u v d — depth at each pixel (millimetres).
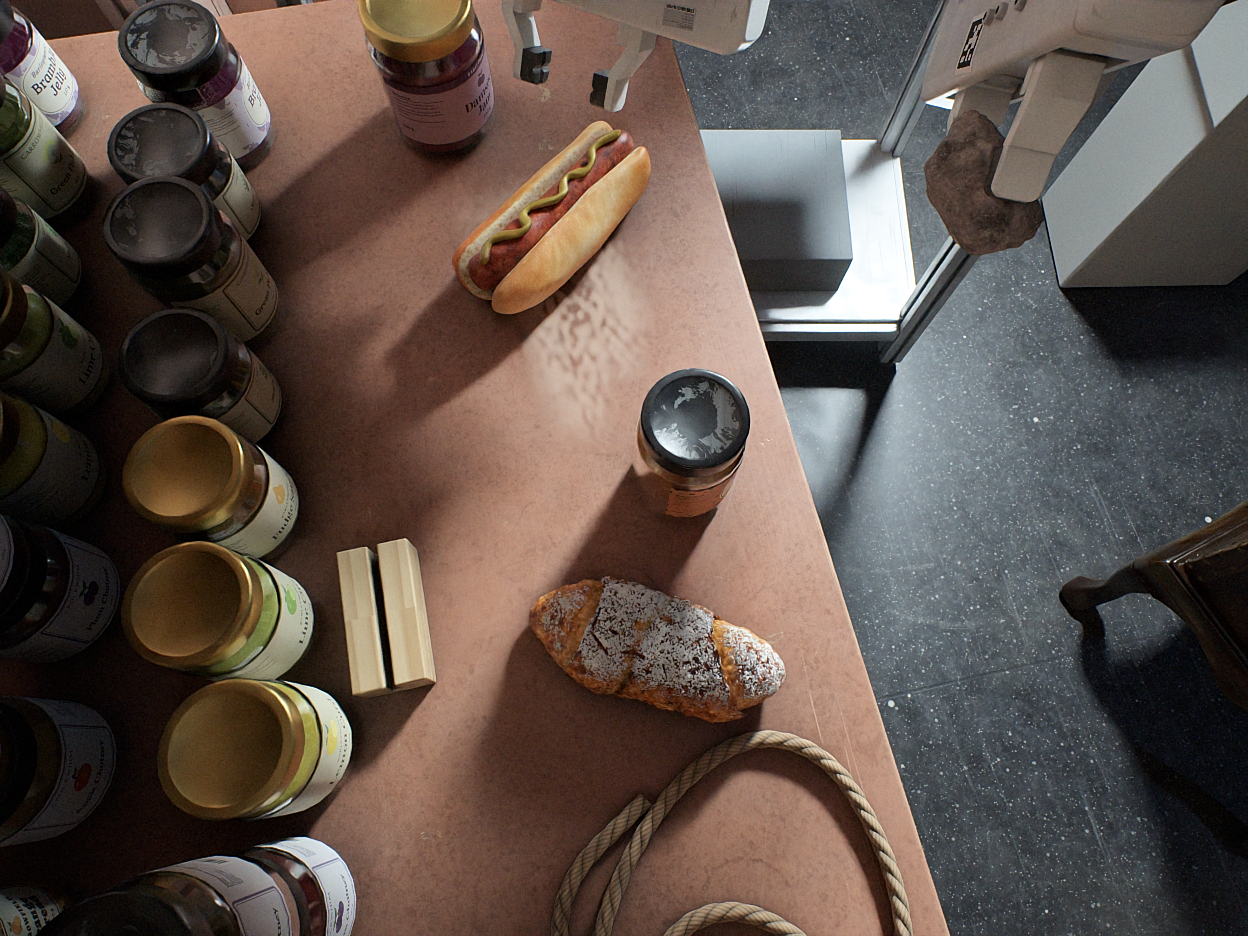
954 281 1306
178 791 367
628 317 552
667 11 428
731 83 1808
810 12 1873
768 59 1830
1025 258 1676
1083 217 1568
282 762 371
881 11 1876
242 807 365
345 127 599
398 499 511
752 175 1431
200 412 466
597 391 535
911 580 1463
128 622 390
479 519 507
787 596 494
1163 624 1444
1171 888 1313
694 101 1792
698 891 443
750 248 1385
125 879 443
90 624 455
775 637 486
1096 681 1412
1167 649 1431
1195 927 1297
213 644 387
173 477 423
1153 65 1374
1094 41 269
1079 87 300
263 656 421
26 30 546
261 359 540
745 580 497
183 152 490
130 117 496
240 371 475
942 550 1481
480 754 464
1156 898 1309
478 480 515
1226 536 1219
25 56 540
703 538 505
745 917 432
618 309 554
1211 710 1400
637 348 546
